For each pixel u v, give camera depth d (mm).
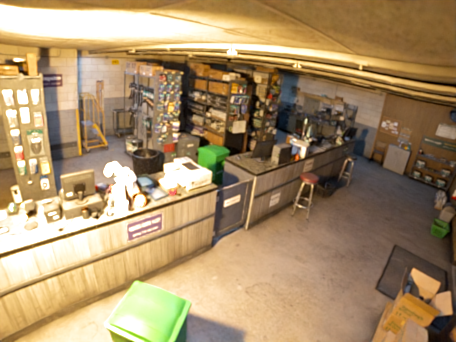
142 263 2710
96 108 7182
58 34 1913
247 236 3923
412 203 5633
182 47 2731
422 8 481
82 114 6923
